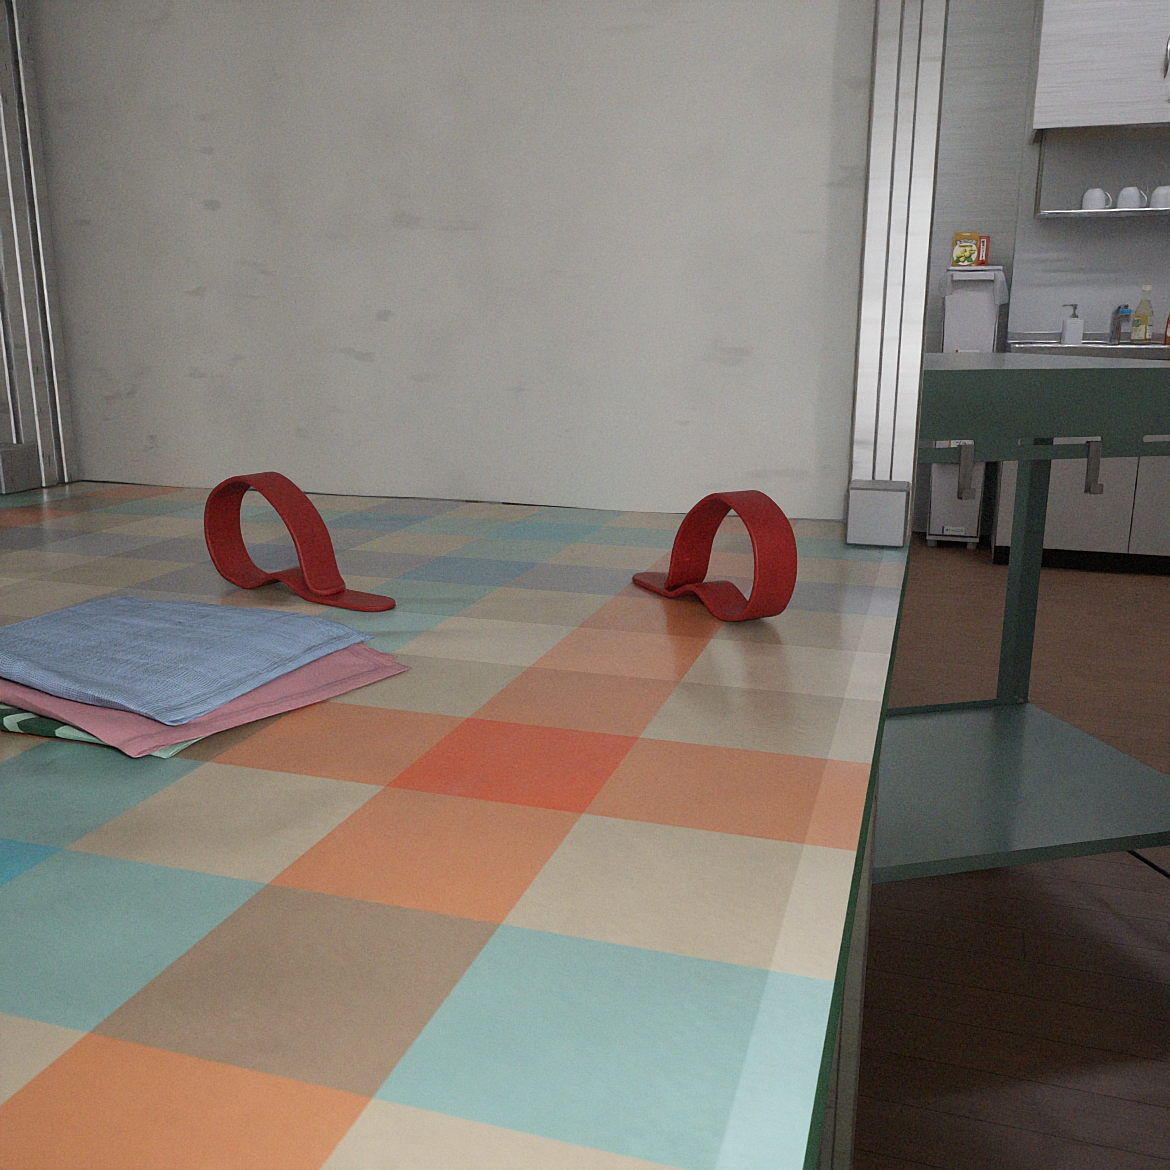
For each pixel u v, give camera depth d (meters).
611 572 0.611
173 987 0.231
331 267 0.839
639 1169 0.182
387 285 0.833
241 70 0.831
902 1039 1.413
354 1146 0.187
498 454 0.839
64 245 0.914
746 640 0.482
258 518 0.775
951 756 1.765
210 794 0.325
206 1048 0.212
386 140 0.809
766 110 0.723
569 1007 0.225
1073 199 4.232
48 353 0.910
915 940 1.638
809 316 0.746
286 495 0.555
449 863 0.284
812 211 0.731
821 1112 0.223
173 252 0.874
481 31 0.773
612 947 0.246
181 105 0.846
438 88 0.792
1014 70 4.303
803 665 0.447
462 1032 0.217
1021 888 1.788
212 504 0.576
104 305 0.912
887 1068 1.358
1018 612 1.968
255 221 0.855
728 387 0.771
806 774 0.340
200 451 0.908
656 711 0.395
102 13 0.852
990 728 1.886
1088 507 3.962
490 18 0.769
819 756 0.354
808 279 0.741
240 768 0.344
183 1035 0.216
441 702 0.403
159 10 0.833
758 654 0.462
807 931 0.253
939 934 1.654
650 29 0.729
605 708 0.398
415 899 0.266
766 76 0.719
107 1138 0.189
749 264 0.748
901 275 0.687
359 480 0.874
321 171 0.823
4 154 0.851
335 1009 0.224
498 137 0.785
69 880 0.275
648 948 0.246
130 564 0.629
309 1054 0.210
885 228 0.675
